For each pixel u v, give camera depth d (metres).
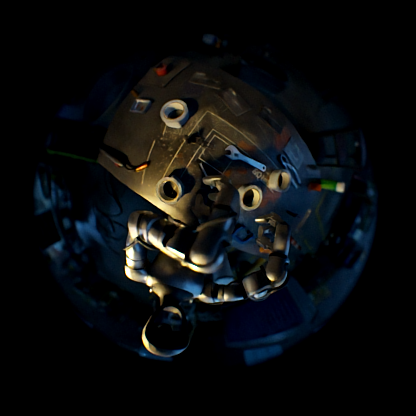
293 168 0.345
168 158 0.342
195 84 0.235
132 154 0.323
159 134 0.308
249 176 0.373
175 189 0.380
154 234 0.141
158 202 0.394
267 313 0.984
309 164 0.351
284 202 0.417
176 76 0.209
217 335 2.431
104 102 0.322
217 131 0.316
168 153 0.335
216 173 0.367
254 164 0.350
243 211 0.420
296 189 0.397
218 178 0.199
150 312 3.430
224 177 0.196
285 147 0.325
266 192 0.397
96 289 2.191
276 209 0.427
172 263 0.259
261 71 0.437
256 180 0.379
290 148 0.325
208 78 0.221
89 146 0.572
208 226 0.132
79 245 0.984
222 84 0.236
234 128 0.311
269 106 0.266
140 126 0.287
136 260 0.186
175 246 0.123
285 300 0.935
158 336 0.058
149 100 0.233
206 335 2.754
